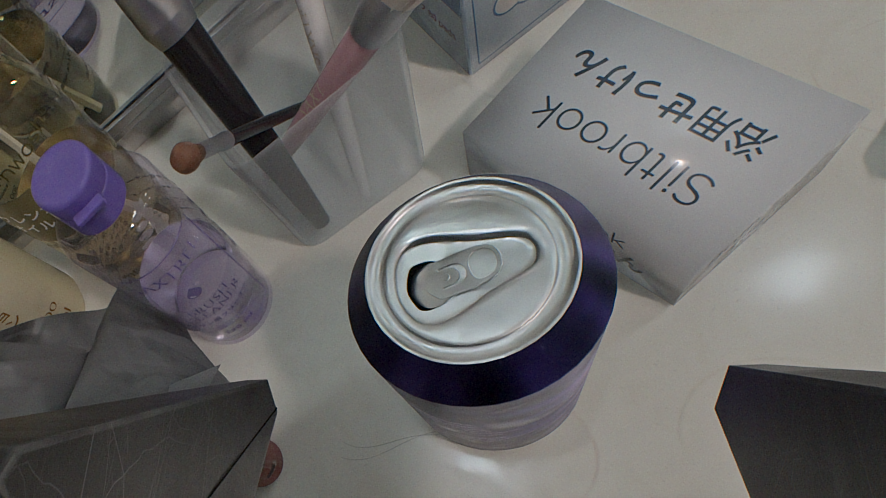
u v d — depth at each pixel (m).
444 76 0.278
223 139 0.215
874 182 0.203
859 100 0.209
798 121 0.186
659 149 0.202
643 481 0.218
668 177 0.199
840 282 0.203
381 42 0.197
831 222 0.206
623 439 0.222
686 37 0.204
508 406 0.150
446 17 0.253
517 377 0.140
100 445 0.078
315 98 0.234
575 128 0.215
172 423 0.098
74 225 0.204
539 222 0.137
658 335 0.223
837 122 0.182
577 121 0.215
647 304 0.226
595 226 0.141
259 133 0.237
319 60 0.242
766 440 0.097
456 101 0.273
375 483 0.260
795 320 0.206
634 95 0.208
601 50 0.215
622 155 0.207
